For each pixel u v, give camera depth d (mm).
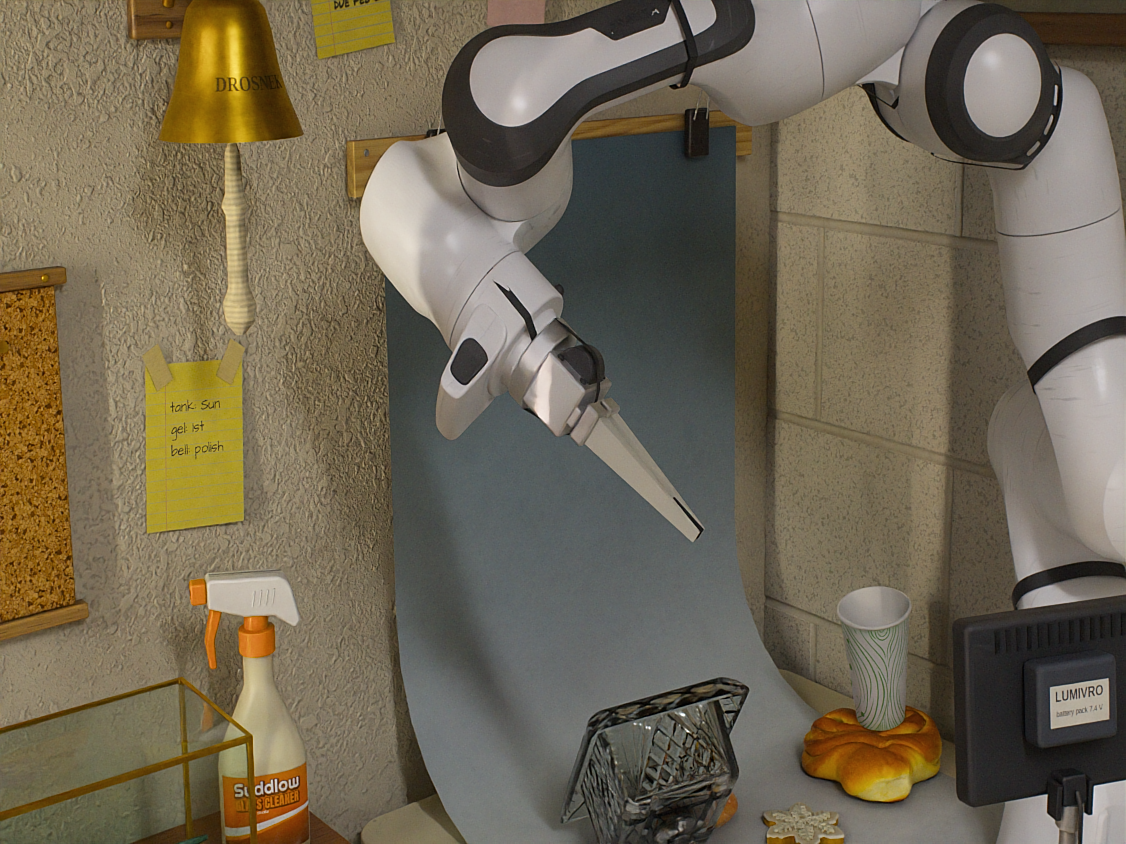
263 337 1552
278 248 1549
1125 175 1581
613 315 1798
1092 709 1028
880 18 1312
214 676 1568
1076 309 1385
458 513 1695
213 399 1525
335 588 1644
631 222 1798
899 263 1821
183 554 1529
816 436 1956
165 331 1486
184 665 1545
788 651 2040
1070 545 1496
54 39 1384
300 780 1472
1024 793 1041
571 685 1783
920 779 1718
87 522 1463
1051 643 1039
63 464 1428
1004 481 1518
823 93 1334
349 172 1571
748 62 1277
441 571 1691
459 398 1235
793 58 1298
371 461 1651
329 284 1591
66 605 1448
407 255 1280
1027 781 1040
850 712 1767
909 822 1647
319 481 1614
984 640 1025
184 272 1490
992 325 1729
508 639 1751
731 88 1289
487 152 1215
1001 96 1278
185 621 1540
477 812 1638
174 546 1522
